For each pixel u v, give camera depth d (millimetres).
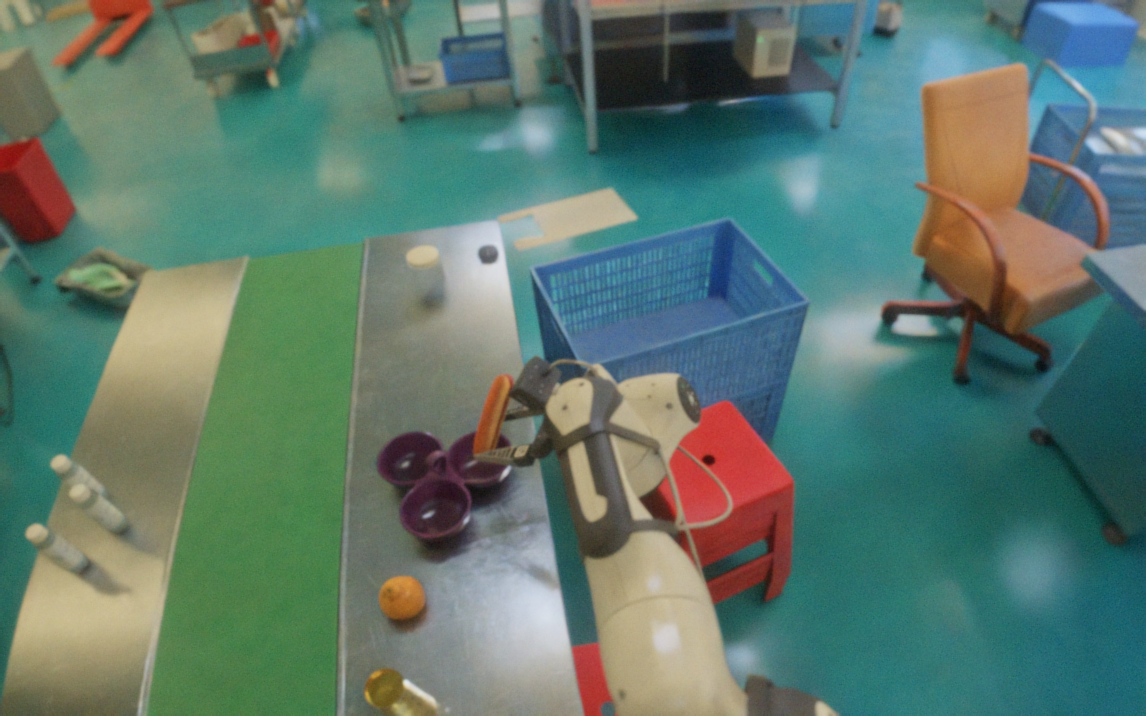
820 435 2199
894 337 2517
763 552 1909
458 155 3542
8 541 1923
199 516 1162
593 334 2083
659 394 837
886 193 3217
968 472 2082
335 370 1415
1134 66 4452
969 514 1976
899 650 1696
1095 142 2519
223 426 1310
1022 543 1899
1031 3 4460
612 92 3537
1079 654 1656
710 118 3788
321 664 979
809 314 2615
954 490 2037
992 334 2519
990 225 1953
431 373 1407
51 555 1017
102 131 3969
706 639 563
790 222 3055
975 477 2068
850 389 2338
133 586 1064
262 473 1229
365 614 1039
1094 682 1599
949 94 2004
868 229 3008
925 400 2296
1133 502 1755
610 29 3971
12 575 1839
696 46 3980
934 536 1928
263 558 1105
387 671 848
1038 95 4034
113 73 4690
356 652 995
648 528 636
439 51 3735
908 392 2323
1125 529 1795
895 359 2436
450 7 5282
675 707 512
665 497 1395
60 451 2183
